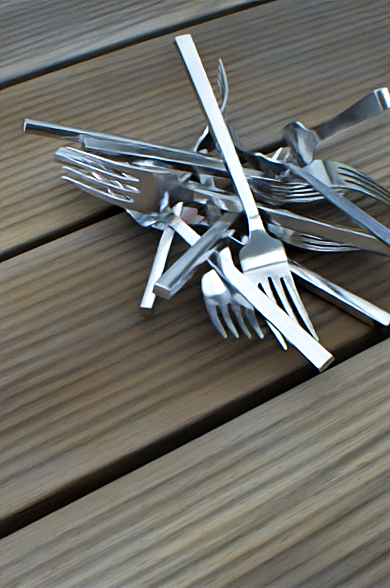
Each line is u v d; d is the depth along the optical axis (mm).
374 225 480
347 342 494
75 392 474
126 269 527
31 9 709
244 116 616
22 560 417
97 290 518
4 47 674
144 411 466
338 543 419
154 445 458
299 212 555
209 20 706
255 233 504
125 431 459
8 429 461
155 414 465
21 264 531
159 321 503
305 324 496
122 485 441
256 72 649
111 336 497
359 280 520
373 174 577
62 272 527
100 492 438
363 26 690
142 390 474
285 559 415
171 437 461
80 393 474
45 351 491
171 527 426
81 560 417
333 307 507
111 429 460
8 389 476
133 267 528
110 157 513
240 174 508
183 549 419
